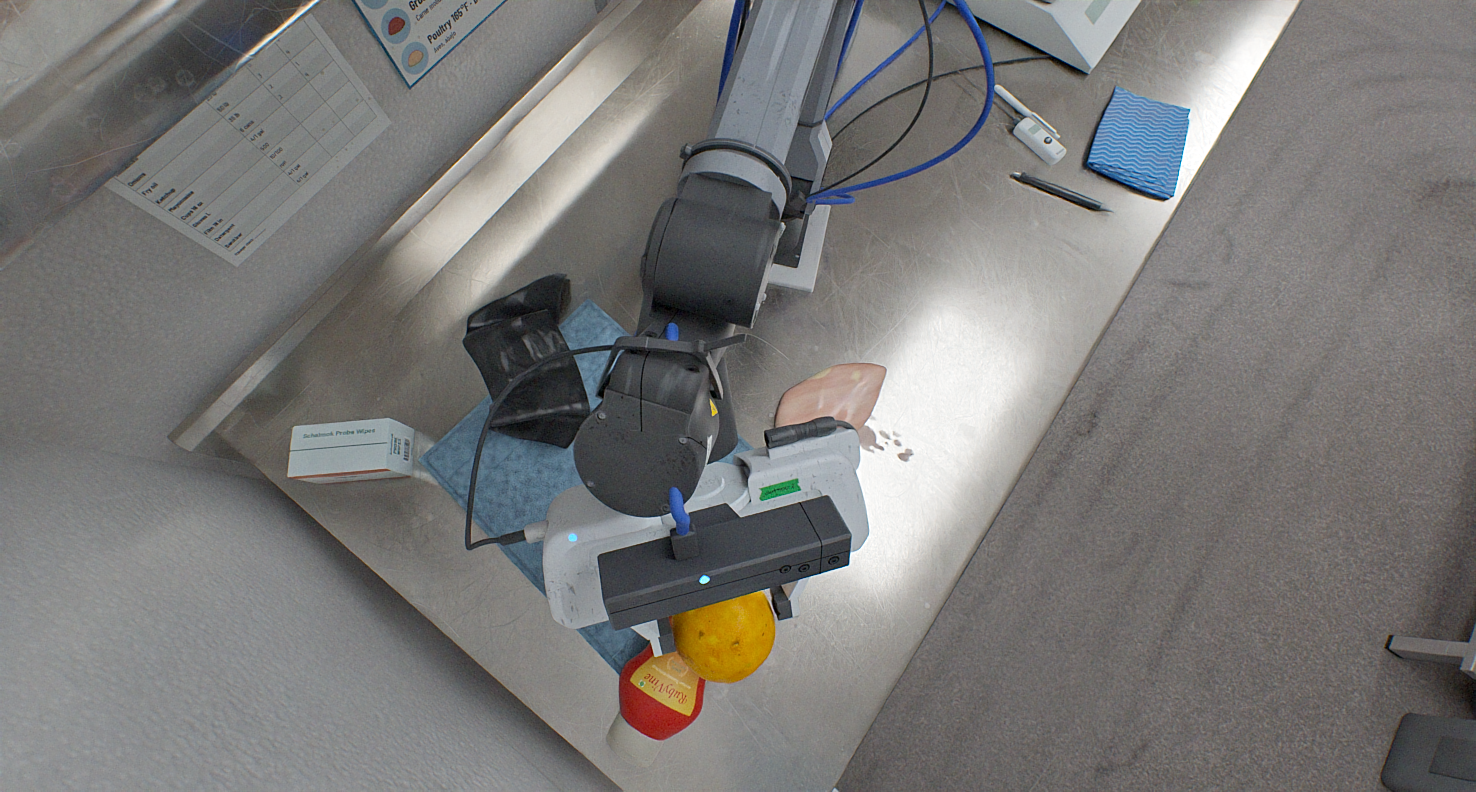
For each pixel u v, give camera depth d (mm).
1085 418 1639
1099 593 1509
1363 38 2010
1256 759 1400
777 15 317
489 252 778
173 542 534
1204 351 1692
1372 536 1542
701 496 344
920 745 1415
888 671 631
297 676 485
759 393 720
